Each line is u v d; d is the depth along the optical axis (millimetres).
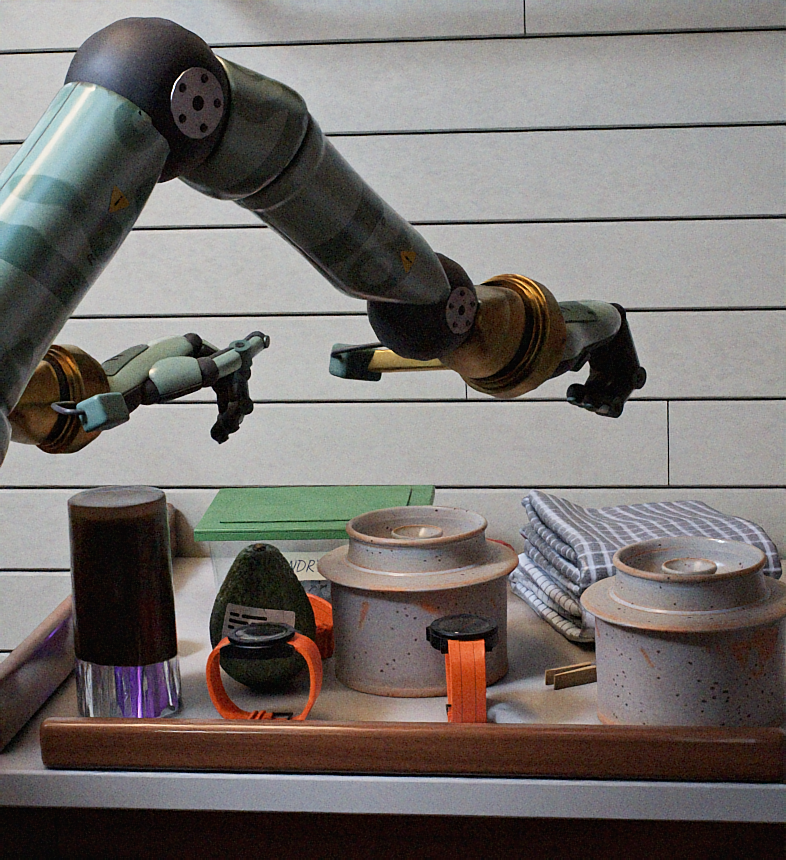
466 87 1696
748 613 1333
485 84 1694
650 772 1283
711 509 1645
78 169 936
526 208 1710
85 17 1728
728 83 1667
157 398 1360
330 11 1699
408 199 1722
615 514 1649
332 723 1311
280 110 1009
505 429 1749
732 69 1665
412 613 1431
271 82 1018
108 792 1335
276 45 1722
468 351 1149
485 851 1332
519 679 1473
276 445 1779
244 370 1409
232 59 1718
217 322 1764
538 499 1635
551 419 1742
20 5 1733
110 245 949
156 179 959
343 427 1768
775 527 1735
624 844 1319
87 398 1314
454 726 1299
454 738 1296
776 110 1667
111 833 1365
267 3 1705
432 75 1698
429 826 1334
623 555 1390
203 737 1318
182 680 1497
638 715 1349
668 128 1683
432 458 1763
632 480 1743
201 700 1455
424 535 1489
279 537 1598
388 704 1434
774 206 1682
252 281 1753
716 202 1688
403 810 1310
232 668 1453
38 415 1298
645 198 1695
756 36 1657
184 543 1809
